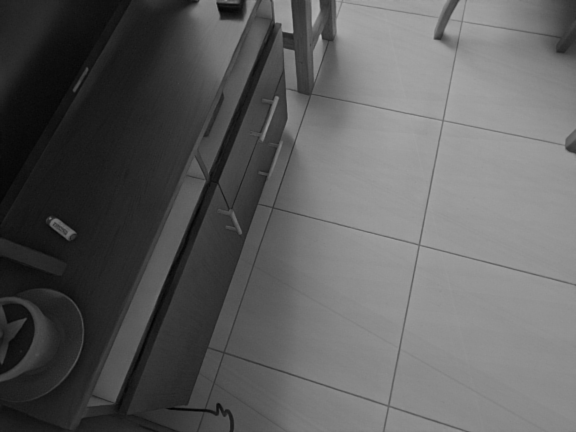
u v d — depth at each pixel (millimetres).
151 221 588
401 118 1355
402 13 1527
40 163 637
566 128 1301
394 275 1160
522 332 1081
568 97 1344
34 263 549
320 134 1352
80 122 662
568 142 1258
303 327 1123
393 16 1524
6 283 566
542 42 1434
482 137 1308
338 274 1172
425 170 1278
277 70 1044
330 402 1048
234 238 1053
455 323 1101
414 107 1368
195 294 861
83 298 551
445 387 1044
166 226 773
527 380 1038
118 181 616
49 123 576
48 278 565
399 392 1047
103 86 687
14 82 504
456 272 1152
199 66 690
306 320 1129
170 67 693
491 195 1232
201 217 794
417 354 1078
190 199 791
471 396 1033
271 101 972
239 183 969
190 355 938
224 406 1061
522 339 1075
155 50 710
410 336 1096
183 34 719
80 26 585
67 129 658
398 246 1191
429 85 1397
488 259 1160
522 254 1159
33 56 521
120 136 647
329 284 1163
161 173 616
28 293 541
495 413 1015
